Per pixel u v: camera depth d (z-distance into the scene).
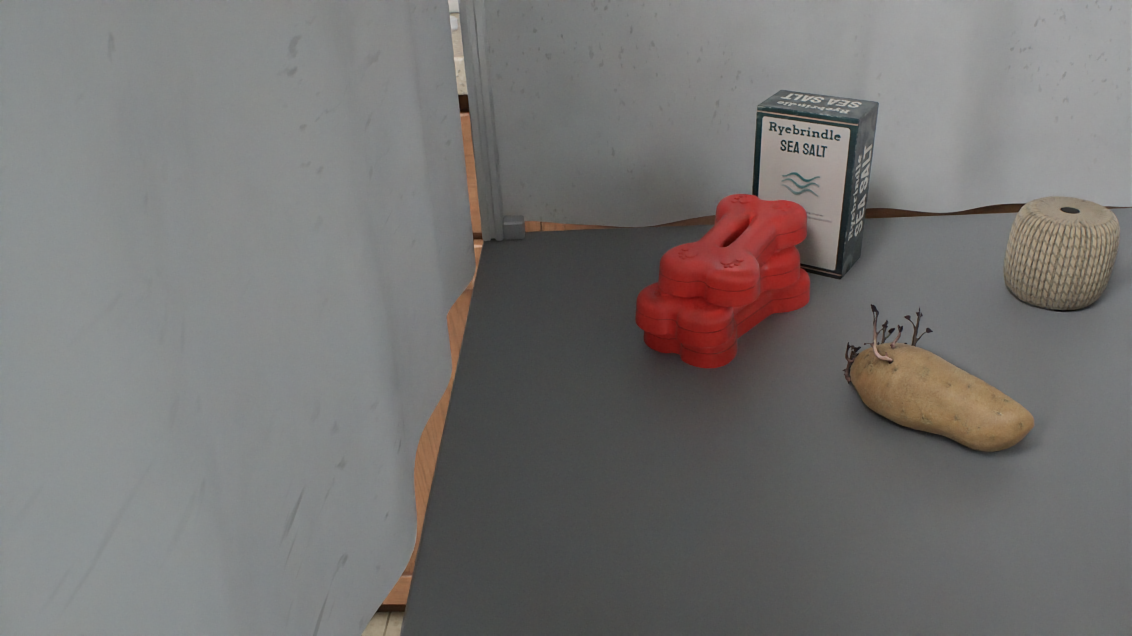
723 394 0.649
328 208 0.413
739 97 0.854
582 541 0.530
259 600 0.332
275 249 0.376
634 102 0.840
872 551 0.512
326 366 0.423
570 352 0.707
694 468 0.581
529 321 0.751
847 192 0.746
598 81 0.837
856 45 0.828
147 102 0.261
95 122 0.216
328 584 0.436
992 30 0.816
